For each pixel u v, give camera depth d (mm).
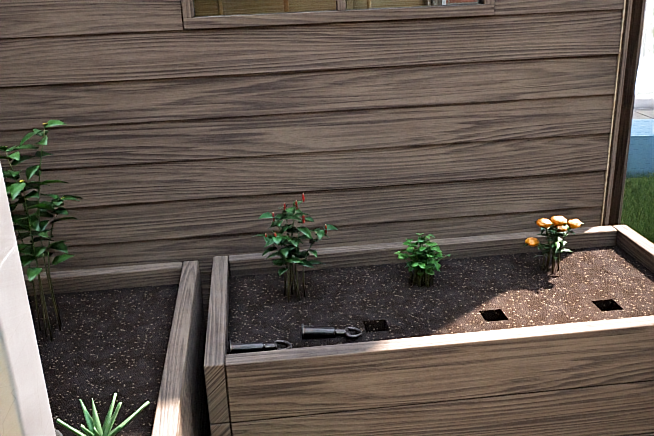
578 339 1609
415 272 1963
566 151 2176
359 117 2066
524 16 2022
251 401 1565
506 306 1836
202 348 1978
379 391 1595
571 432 1698
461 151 2137
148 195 2068
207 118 2017
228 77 1985
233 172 2077
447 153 2134
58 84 1938
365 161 2112
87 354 1685
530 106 2115
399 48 2008
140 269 2018
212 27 1923
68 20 1882
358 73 2023
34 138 1978
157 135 2015
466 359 1593
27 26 1875
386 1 4061
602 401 1677
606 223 2266
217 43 1947
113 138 2003
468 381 1614
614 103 2137
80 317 1864
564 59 2079
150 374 1593
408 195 2167
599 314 1778
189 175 2064
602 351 1628
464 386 1617
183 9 1899
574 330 1609
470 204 2199
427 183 2163
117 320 1840
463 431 1660
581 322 1642
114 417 1295
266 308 1874
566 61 2082
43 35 1886
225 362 1537
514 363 1611
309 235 1806
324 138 2072
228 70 1972
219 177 2076
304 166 2096
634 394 1681
